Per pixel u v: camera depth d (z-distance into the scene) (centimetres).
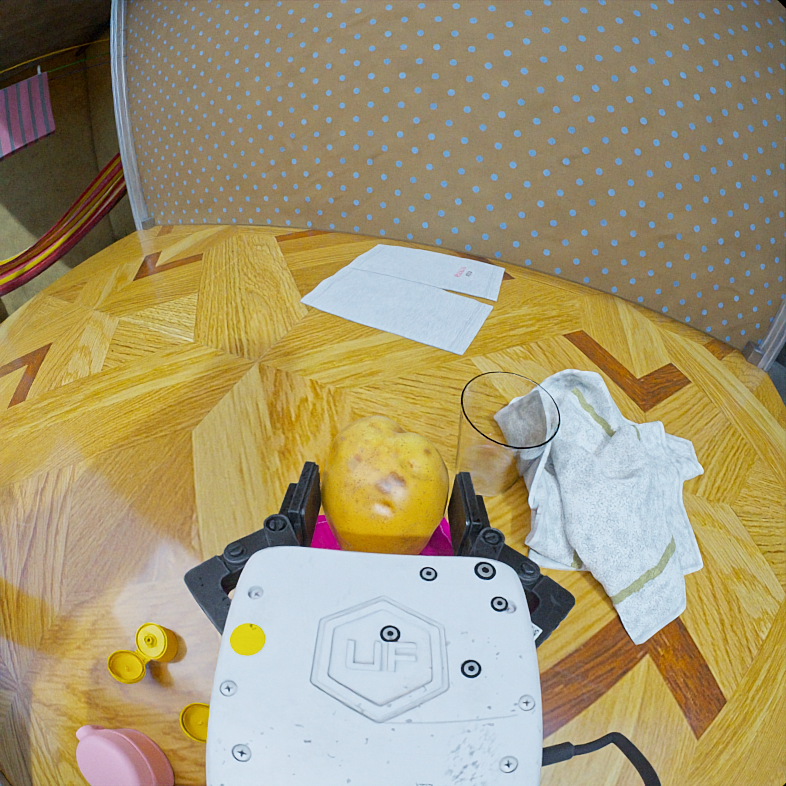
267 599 9.5
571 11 26.9
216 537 25.9
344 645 8.4
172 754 12.0
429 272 60.2
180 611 20.8
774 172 25.8
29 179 125.7
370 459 17.2
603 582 21.4
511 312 52.3
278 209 77.0
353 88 51.4
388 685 7.3
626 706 15.0
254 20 41.9
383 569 10.9
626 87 33.3
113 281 63.1
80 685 13.4
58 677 13.0
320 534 25.9
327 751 5.3
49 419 33.3
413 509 16.5
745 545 22.8
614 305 57.8
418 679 7.5
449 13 35.0
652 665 17.0
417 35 40.1
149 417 34.8
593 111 39.4
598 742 6.1
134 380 39.2
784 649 12.0
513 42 35.8
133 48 47.1
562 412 33.2
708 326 53.4
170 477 29.6
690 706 12.9
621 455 27.6
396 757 5.3
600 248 56.1
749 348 48.5
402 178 62.5
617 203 48.8
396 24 39.2
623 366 44.1
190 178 77.7
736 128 25.9
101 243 218.9
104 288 60.9
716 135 29.6
